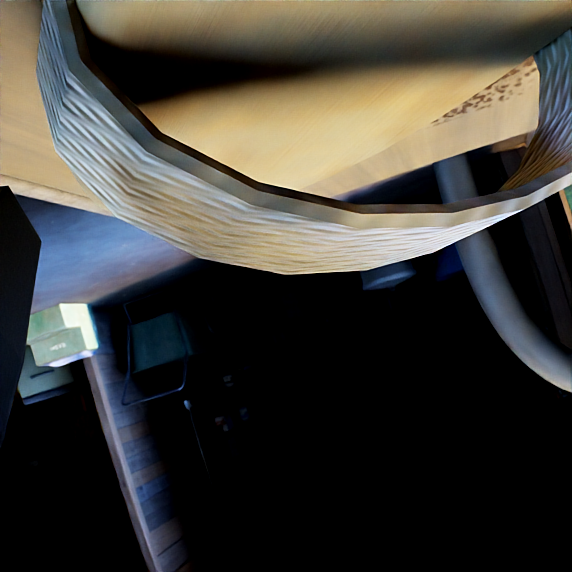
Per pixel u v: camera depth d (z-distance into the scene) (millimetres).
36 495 10654
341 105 136
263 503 9608
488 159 5397
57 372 6828
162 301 7854
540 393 8631
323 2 91
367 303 9521
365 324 9522
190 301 8589
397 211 91
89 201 294
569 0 110
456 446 9198
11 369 79
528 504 9148
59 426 10565
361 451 9494
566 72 131
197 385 8805
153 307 8118
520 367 9029
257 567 9792
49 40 89
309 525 9852
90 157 97
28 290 84
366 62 117
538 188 99
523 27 118
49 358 6339
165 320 6892
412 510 9484
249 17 90
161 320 6904
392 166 392
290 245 99
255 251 103
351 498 9686
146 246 4898
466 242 600
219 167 85
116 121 83
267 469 9790
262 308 9856
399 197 5921
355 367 9539
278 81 115
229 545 8125
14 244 81
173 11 82
